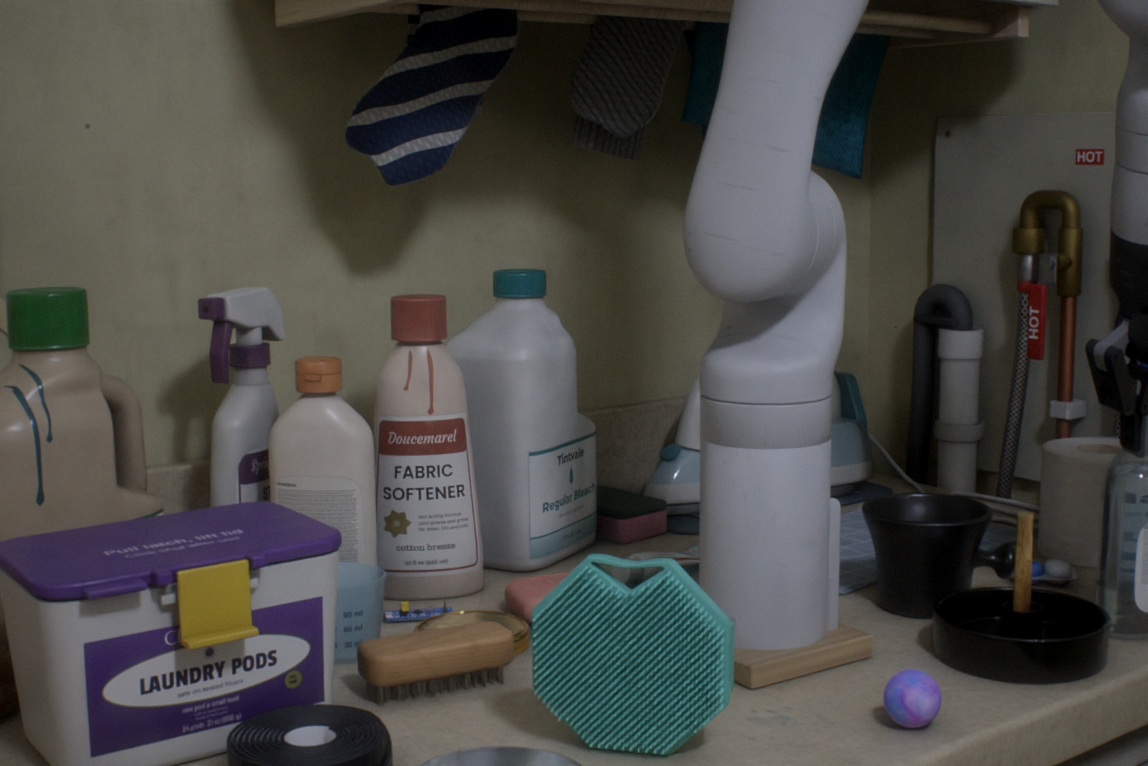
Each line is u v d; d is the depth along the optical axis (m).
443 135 1.164
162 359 1.198
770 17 0.894
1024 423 1.496
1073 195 1.419
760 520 0.957
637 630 0.831
